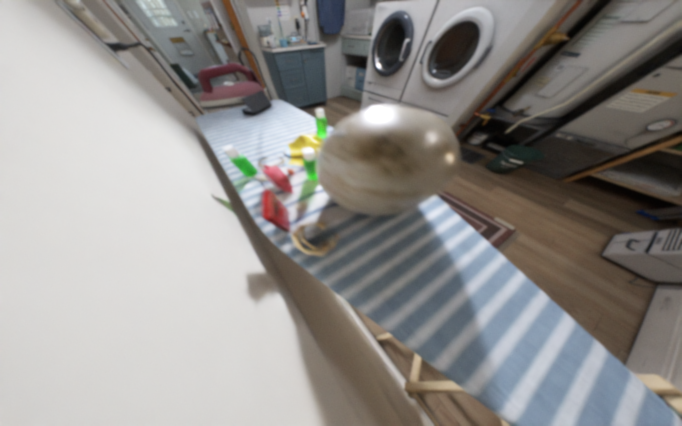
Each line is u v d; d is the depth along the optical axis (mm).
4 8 155
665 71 828
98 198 104
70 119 129
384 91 1891
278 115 551
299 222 264
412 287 198
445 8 1125
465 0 1039
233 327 124
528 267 939
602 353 157
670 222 1102
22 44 142
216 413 79
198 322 103
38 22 190
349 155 149
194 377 82
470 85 1277
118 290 80
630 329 750
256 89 630
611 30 879
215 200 279
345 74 2616
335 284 203
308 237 247
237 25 2296
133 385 63
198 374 84
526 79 1415
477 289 195
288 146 403
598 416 133
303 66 2001
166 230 134
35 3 218
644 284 866
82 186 100
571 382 145
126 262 92
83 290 70
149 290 92
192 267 130
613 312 792
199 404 76
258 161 380
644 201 1222
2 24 138
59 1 308
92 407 53
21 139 90
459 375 150
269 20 1710
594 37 928
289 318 210
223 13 2162
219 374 92
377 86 1920
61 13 273
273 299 209
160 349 78
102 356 62
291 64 1923
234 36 2383
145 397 64
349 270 214
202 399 78
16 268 59
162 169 198
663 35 788
